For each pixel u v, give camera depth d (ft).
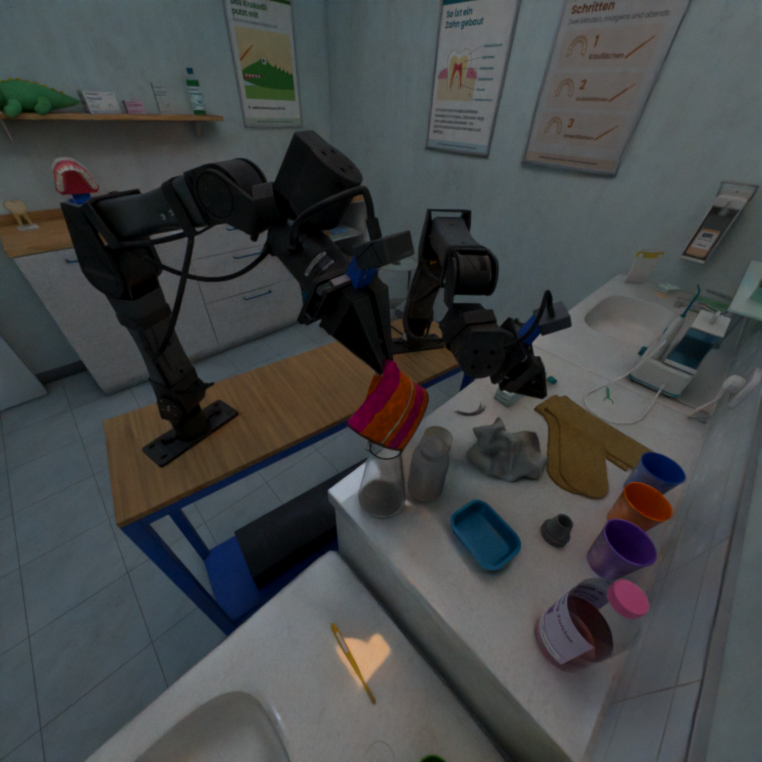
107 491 5.066
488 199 6.246
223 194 1.133
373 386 1.338
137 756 1.742
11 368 6.018
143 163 6.242
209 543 4.536
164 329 1.817
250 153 7.388
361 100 7.338
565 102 4.796
